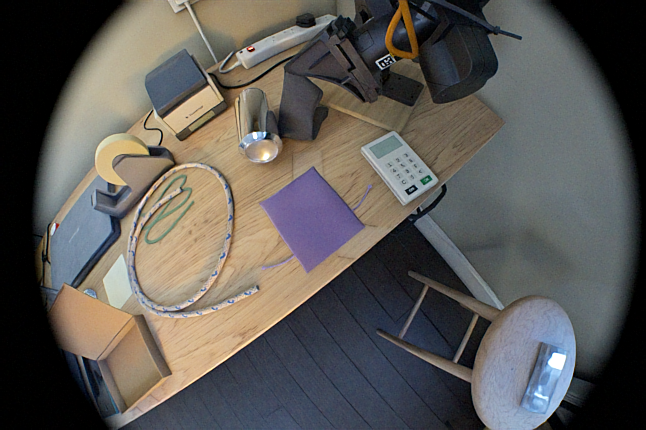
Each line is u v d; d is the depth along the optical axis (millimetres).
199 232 261
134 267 248
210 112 317
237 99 258
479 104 319
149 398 184
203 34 322
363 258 979
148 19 225
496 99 325
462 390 748
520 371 252
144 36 245
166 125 273
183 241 258
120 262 251
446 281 923
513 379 249
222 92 356
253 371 825
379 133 299
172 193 274
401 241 996
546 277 444
